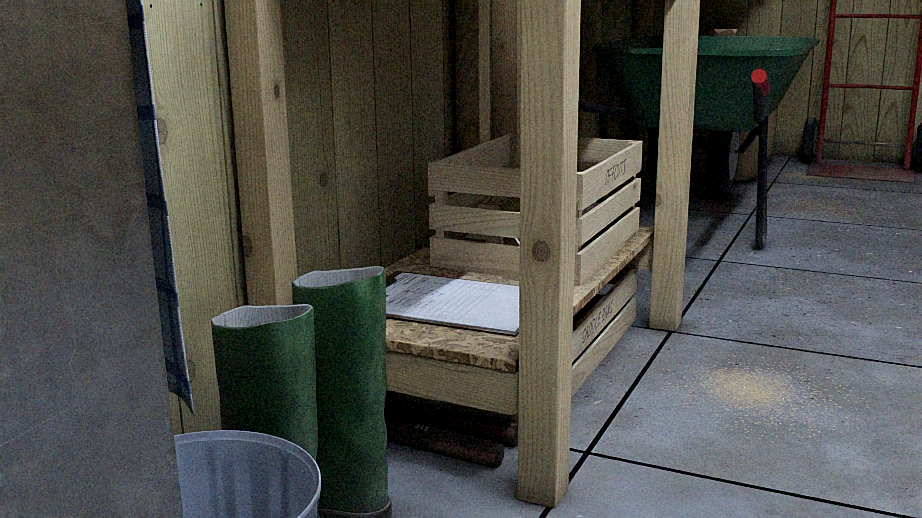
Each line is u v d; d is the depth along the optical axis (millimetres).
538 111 1140
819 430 1505
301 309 1041
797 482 1345
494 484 1354
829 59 3717
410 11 1831
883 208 3070
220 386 1036
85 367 394
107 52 386
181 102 1268
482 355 1279
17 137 350
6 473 362
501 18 2184
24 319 362
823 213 3008
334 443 1194
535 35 1116
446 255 1685
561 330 1216
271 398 1000
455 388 1319
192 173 1305
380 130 1777
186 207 1302
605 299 1781
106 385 407
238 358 998
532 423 1265
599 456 1433
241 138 1358
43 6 353
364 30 1682
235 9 1301
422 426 1459
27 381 367
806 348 1858
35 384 371
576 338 1630
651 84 2565
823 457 1416
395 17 1780
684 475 1371
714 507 1283
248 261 1415
